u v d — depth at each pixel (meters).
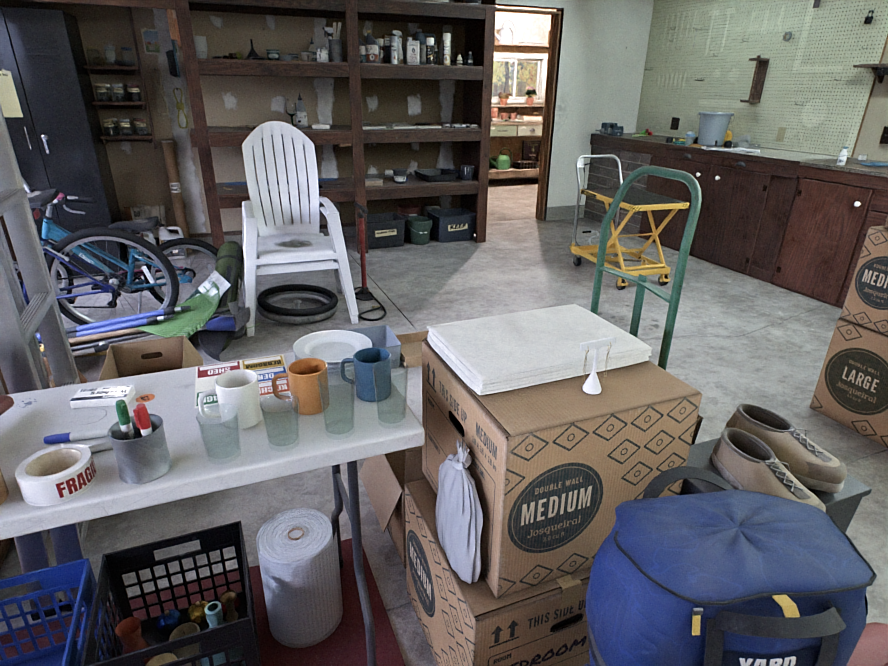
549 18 8.170
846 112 4.219
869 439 2.450
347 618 1.588
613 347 1.272
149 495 0.969
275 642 1.518
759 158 4.287
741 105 5.019
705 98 5.365
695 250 4.991
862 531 1.941
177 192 4.719
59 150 3.957
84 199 3.007
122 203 4.696
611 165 5.898
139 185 4.692
